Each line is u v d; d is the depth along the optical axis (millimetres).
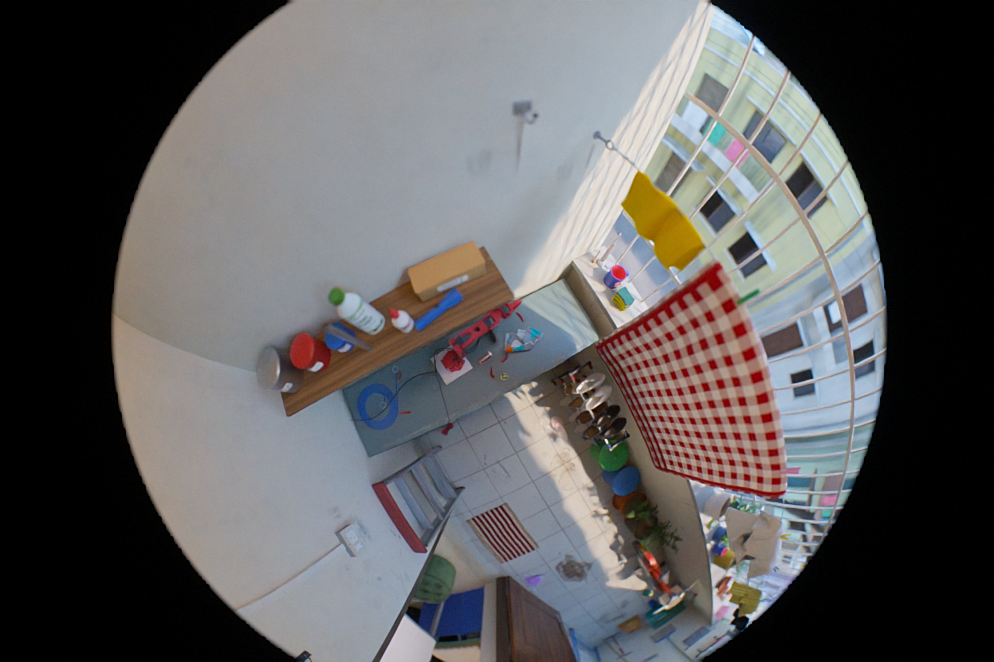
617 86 315
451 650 561
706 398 496
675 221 414
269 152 172
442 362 1110
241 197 188
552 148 472
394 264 598
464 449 1838
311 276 451
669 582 1211
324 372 612
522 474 1778
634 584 1294
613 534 1562
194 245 153
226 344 379
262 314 422
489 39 178
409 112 264
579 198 721
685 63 204
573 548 1538
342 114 205
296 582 199
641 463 1480
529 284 1234
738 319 341
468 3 99
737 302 334
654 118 433
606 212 893
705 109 308
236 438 356
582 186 664
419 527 1046
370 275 580
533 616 976
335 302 448
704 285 399
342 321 659
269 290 388
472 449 1839
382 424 1097
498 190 541
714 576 531
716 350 423
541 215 725
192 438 180
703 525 745
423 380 1171
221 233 197
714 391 459
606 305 1133
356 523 654
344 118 213
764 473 276
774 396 270
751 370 326
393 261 586
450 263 635
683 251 423
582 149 505
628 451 1642
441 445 1843
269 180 210
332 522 543
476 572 1460
